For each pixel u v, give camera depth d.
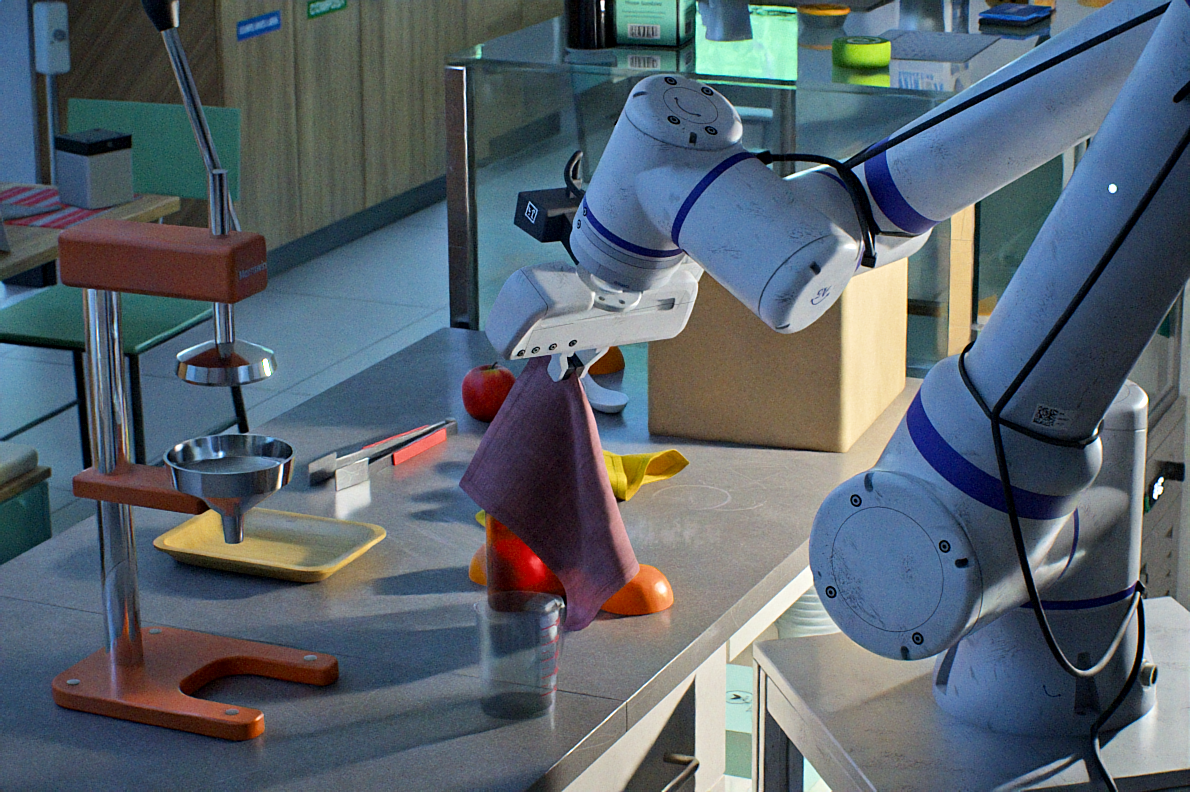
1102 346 2.155
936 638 2.257
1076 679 2.458
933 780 2.359
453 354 3.506
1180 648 2.634
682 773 2.556
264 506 2.953
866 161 2.425
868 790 2.358
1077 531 2.358
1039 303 2.162
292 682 2.491
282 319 7.172
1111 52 2.245
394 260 7.756
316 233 7.776
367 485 3.018
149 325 5.379
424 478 3.040
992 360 2.203
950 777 2.364
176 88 7.198
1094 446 2.252
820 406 3.107
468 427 3.215
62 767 2.311
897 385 3.314
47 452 6.121
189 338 7.006
